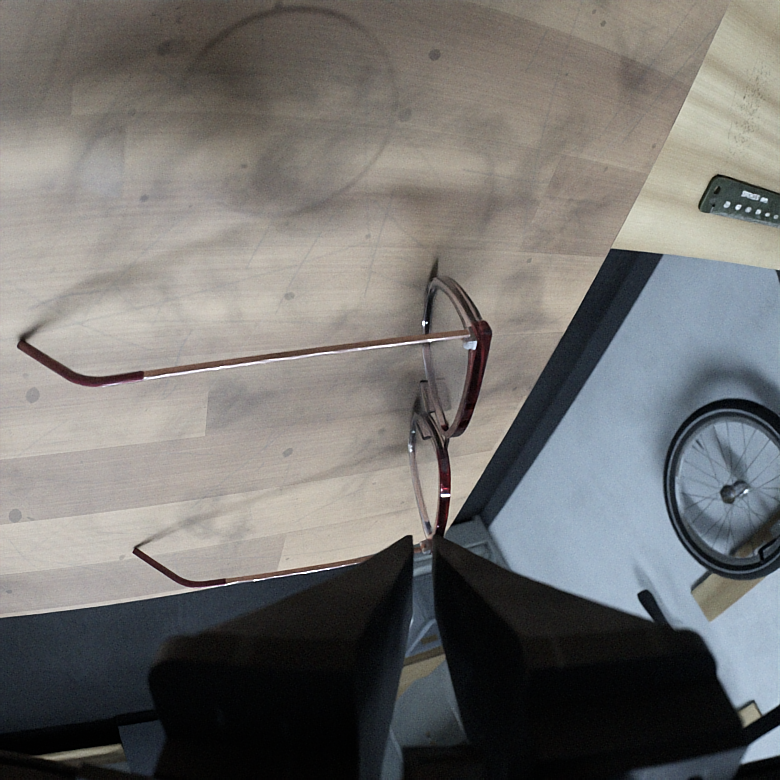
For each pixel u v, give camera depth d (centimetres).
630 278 181.4
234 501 26.4
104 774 6.3
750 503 148.6
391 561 12.1
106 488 22.3
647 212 42.2
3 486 19.6
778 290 135.3
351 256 19.2
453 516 36.9
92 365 17.9
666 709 6.7
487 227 20.7
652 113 19.4
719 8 16.5
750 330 145.0
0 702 230.9
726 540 156.3
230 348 19.9
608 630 7.6
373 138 16.3
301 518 29.8
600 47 16.5
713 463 159.8
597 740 6.3
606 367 195.1
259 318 19.5
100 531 24.0
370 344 16.5
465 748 7.3
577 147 19.5
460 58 15.4
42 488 20.7
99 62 11.4
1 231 13.2
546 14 15.0
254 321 19.5
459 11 14.2
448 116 16.7
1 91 10.7
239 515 27.4
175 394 20.4
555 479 222.5
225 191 15.7
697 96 35.1
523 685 7.3
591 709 6.9
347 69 14.4
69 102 11.8
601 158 20.2
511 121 17.7
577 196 21.2
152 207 15.0
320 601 9.2
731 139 39.6
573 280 24.8
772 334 138.8
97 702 269.8
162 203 15.1
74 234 14.5
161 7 11.1
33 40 10.2
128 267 16.0
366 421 26.1
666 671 7.1
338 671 7.0
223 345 19.7
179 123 13.6
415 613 245.6
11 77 10.6
